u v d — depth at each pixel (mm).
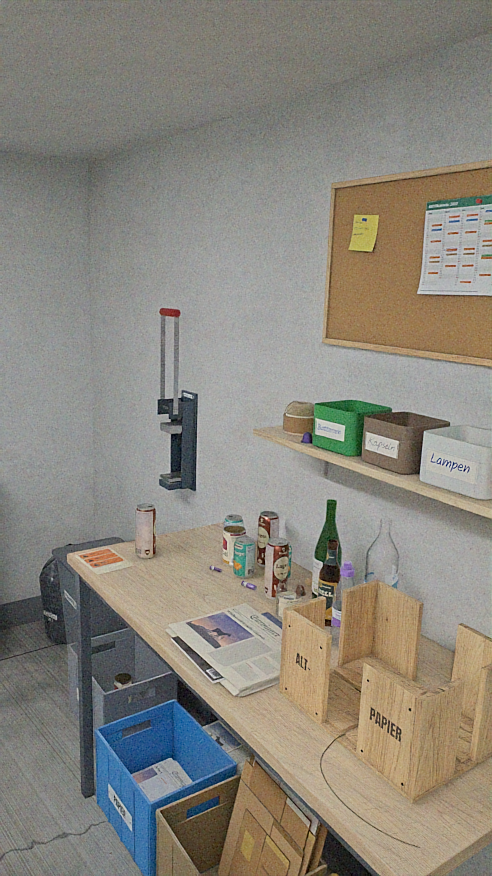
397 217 1631
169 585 1939
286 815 1829
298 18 1352
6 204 2990
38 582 3457
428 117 1540
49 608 3253
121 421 3146
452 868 1053
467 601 1590
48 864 2053
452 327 1531
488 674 1205
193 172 2399
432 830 1095
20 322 3132
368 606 1544
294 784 1209
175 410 2488
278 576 1849
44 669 3068
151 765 2388
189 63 1657
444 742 1168
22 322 3137
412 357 1653
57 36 1503
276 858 1820
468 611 1591
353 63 1613
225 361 2353
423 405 1639
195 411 2542
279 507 2177
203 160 2337
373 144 1686
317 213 1883
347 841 1099
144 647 2811
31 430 3269
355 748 1271
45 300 3177
